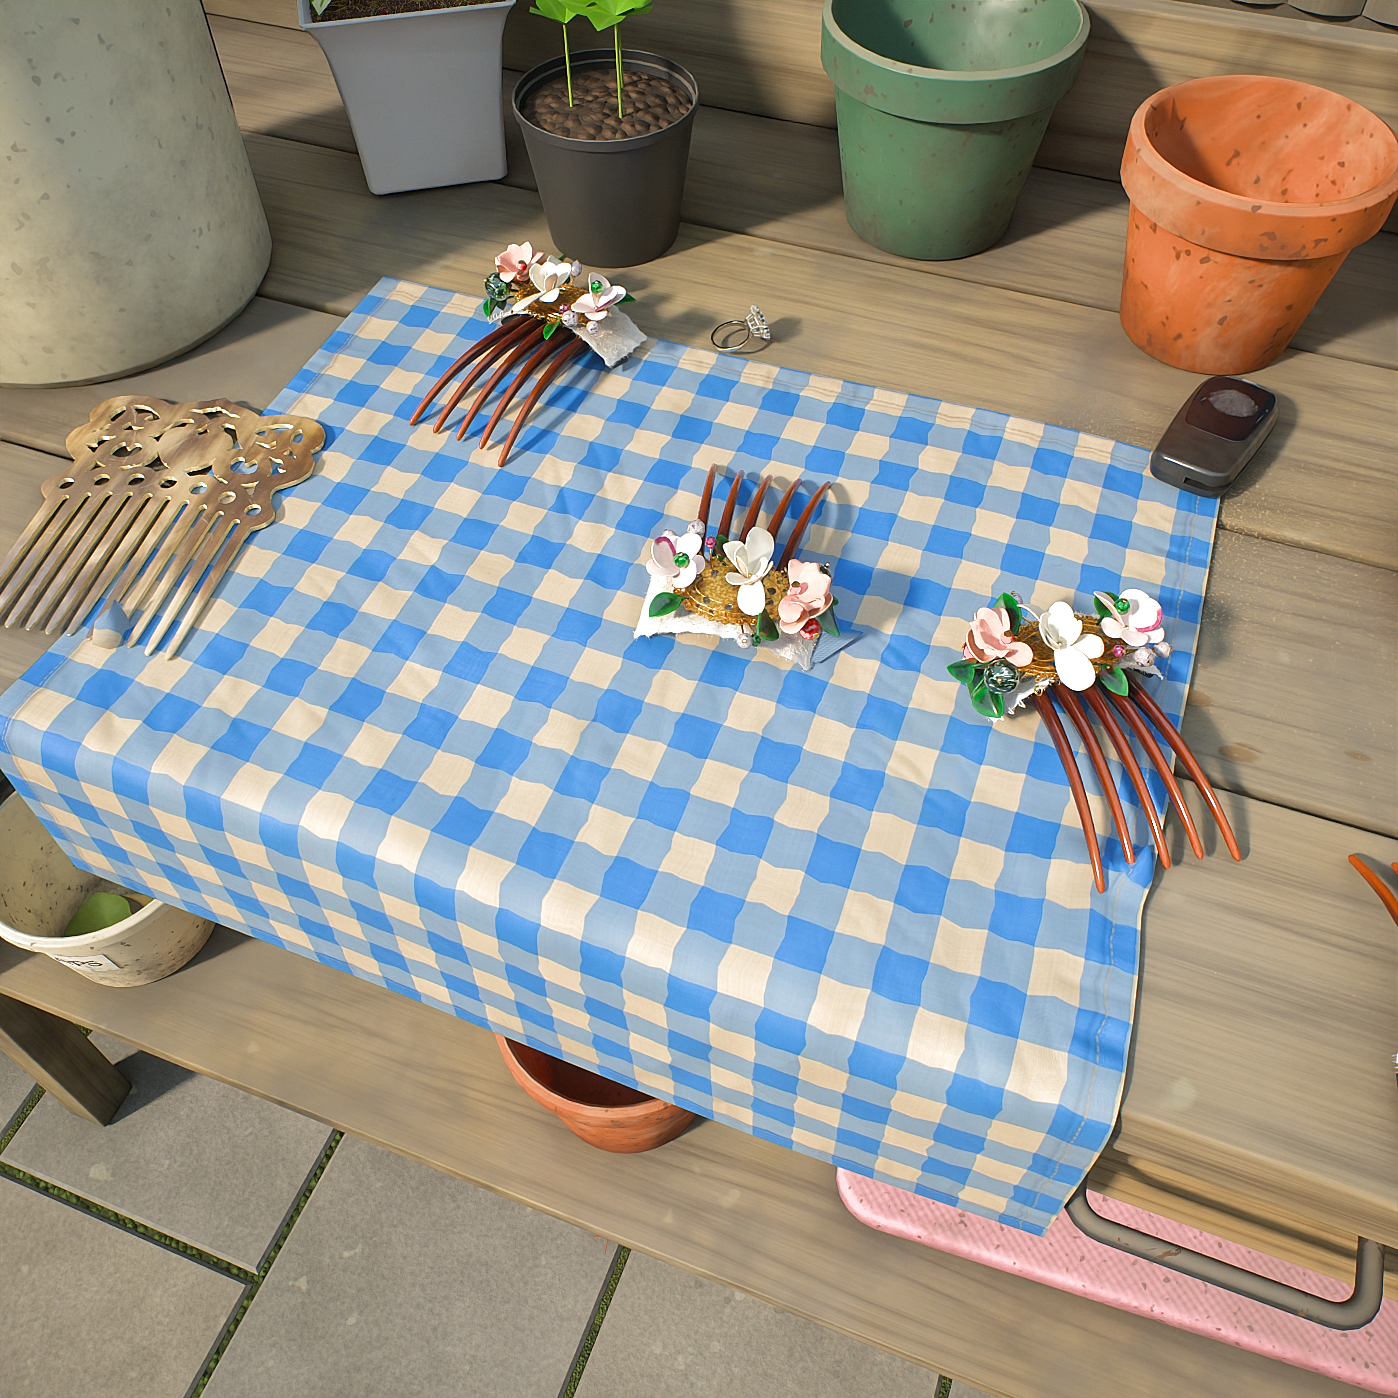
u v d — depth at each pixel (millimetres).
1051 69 578
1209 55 642
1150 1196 499
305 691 492
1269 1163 383
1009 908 432
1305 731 479
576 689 491
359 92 652
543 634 508
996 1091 400
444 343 622
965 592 520
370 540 541
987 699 469
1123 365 611
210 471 568
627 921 431
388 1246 1181
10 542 546
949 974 417
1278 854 446
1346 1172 380
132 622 514
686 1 718
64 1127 1254
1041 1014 409
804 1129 475
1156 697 486
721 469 566
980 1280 877
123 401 595
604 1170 925
